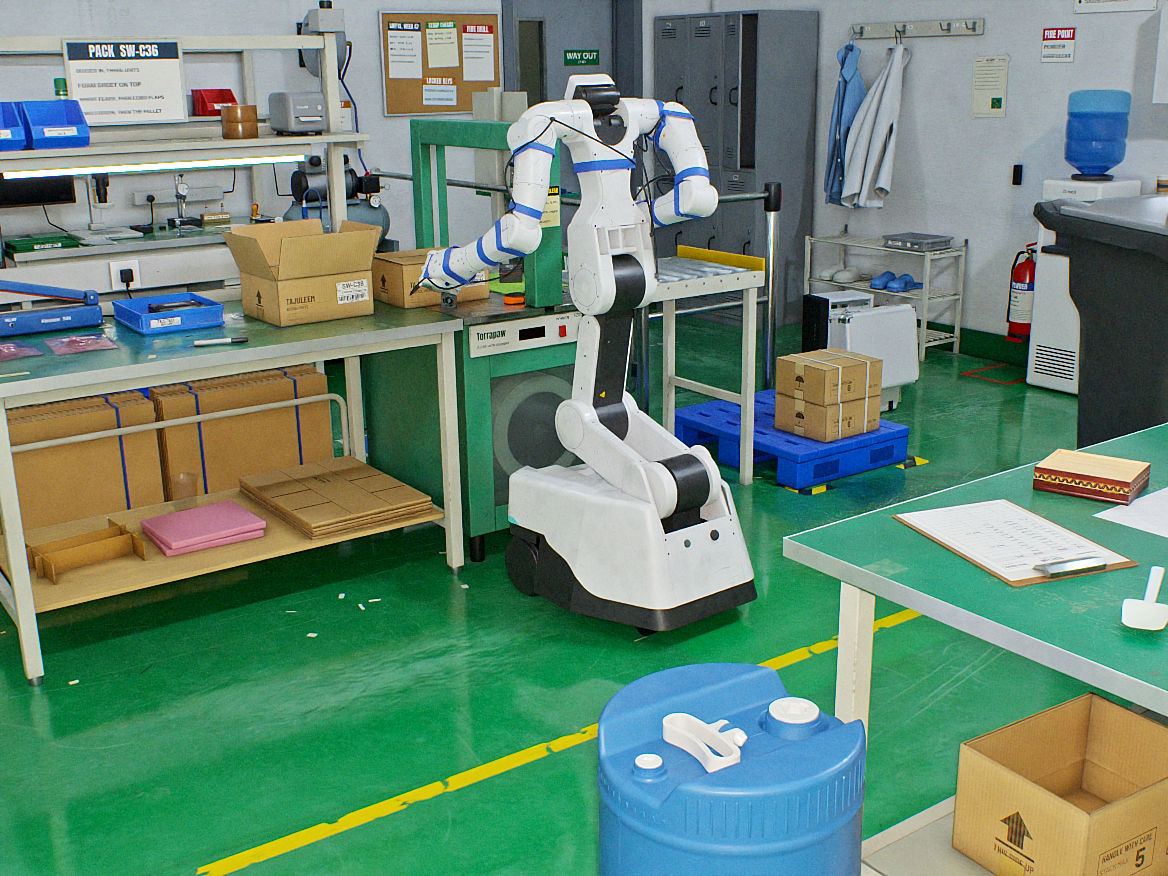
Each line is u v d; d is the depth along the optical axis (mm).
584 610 3438
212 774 2794
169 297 3797
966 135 6502
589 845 2518
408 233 7029
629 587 3361
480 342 3739
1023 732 2180
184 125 5932
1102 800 2282
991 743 2139
